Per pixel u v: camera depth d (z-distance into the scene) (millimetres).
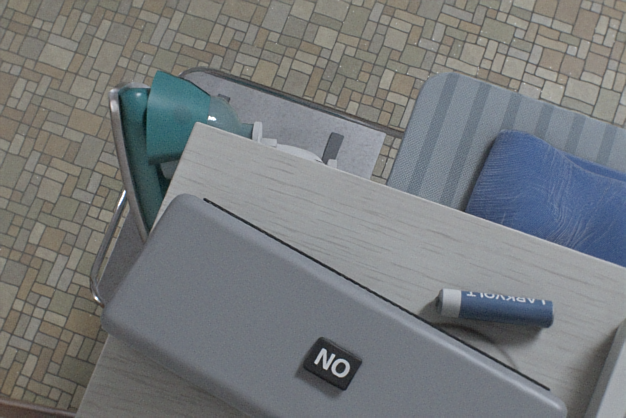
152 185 749
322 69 1917
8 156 1880
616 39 1931
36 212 1856
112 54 1925
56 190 1865
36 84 1912
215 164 421
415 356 341
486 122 949
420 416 337
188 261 349
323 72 1916
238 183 419
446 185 936
